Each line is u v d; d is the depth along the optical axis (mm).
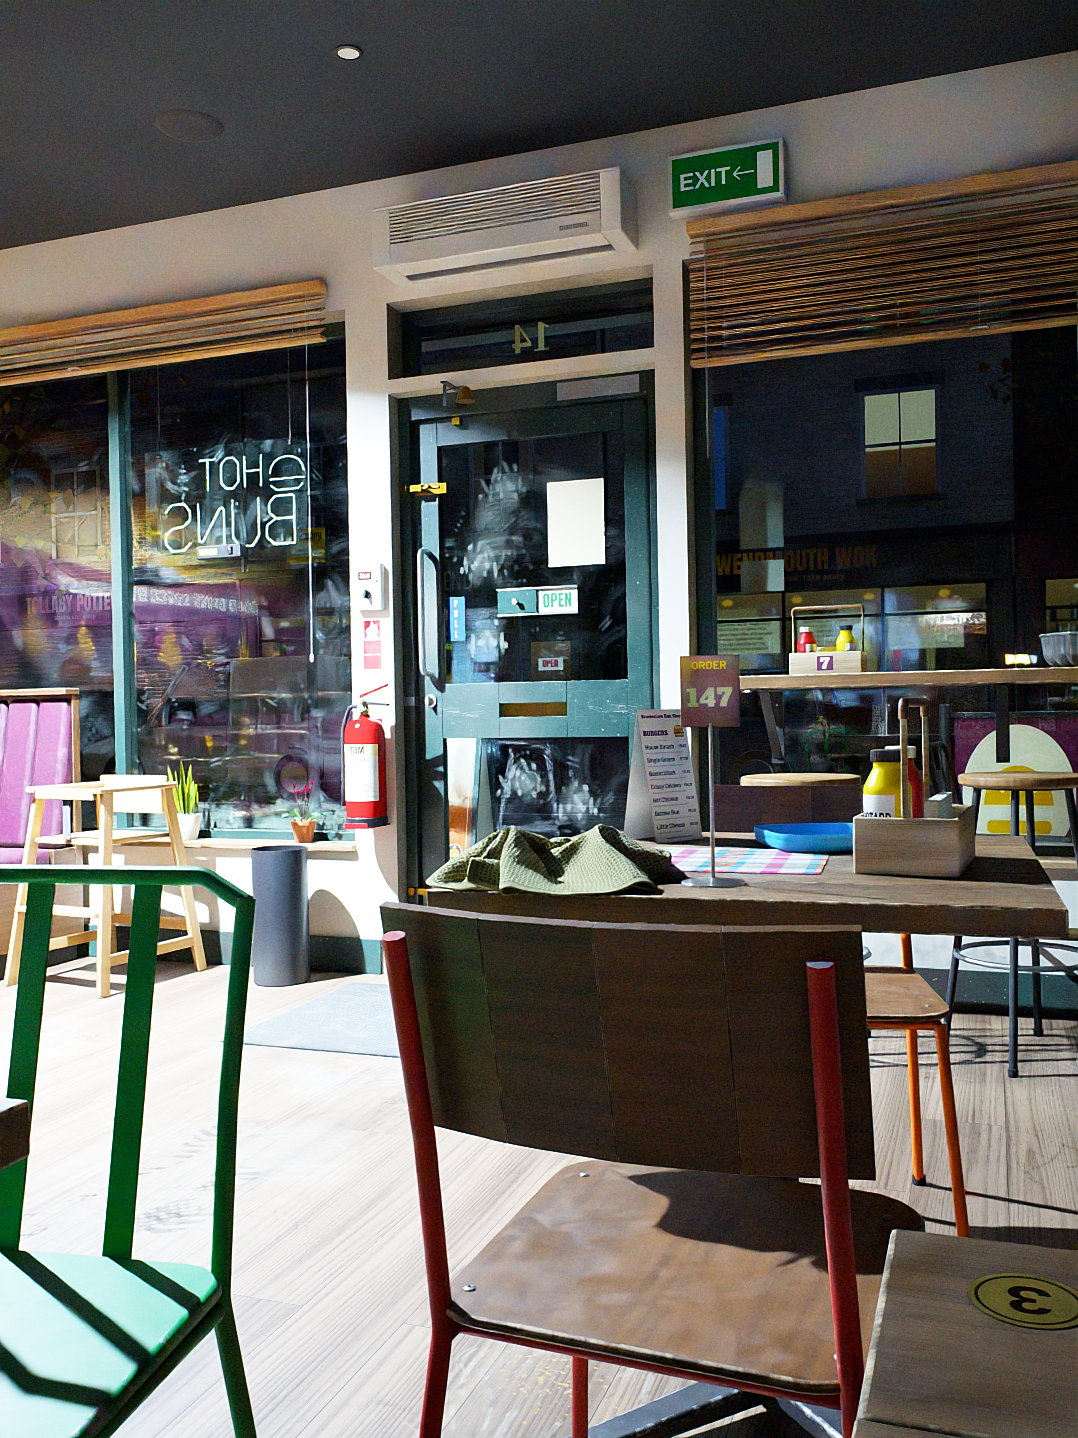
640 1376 1755
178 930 4779
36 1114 2970
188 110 3915
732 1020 899
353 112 3952
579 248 4093
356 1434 1627
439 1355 1049
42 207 4640
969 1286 437
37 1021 1223
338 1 3334
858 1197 1262
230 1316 1118
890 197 3786
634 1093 942
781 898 1325
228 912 4716
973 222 3712
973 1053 3335
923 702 1614
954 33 3552
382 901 4488
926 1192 2395
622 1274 1100
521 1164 2583
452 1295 1067
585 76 3754
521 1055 976
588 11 3405
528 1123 991
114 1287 1094
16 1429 878
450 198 4147
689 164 4006
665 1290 1069
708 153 3985
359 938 4508
